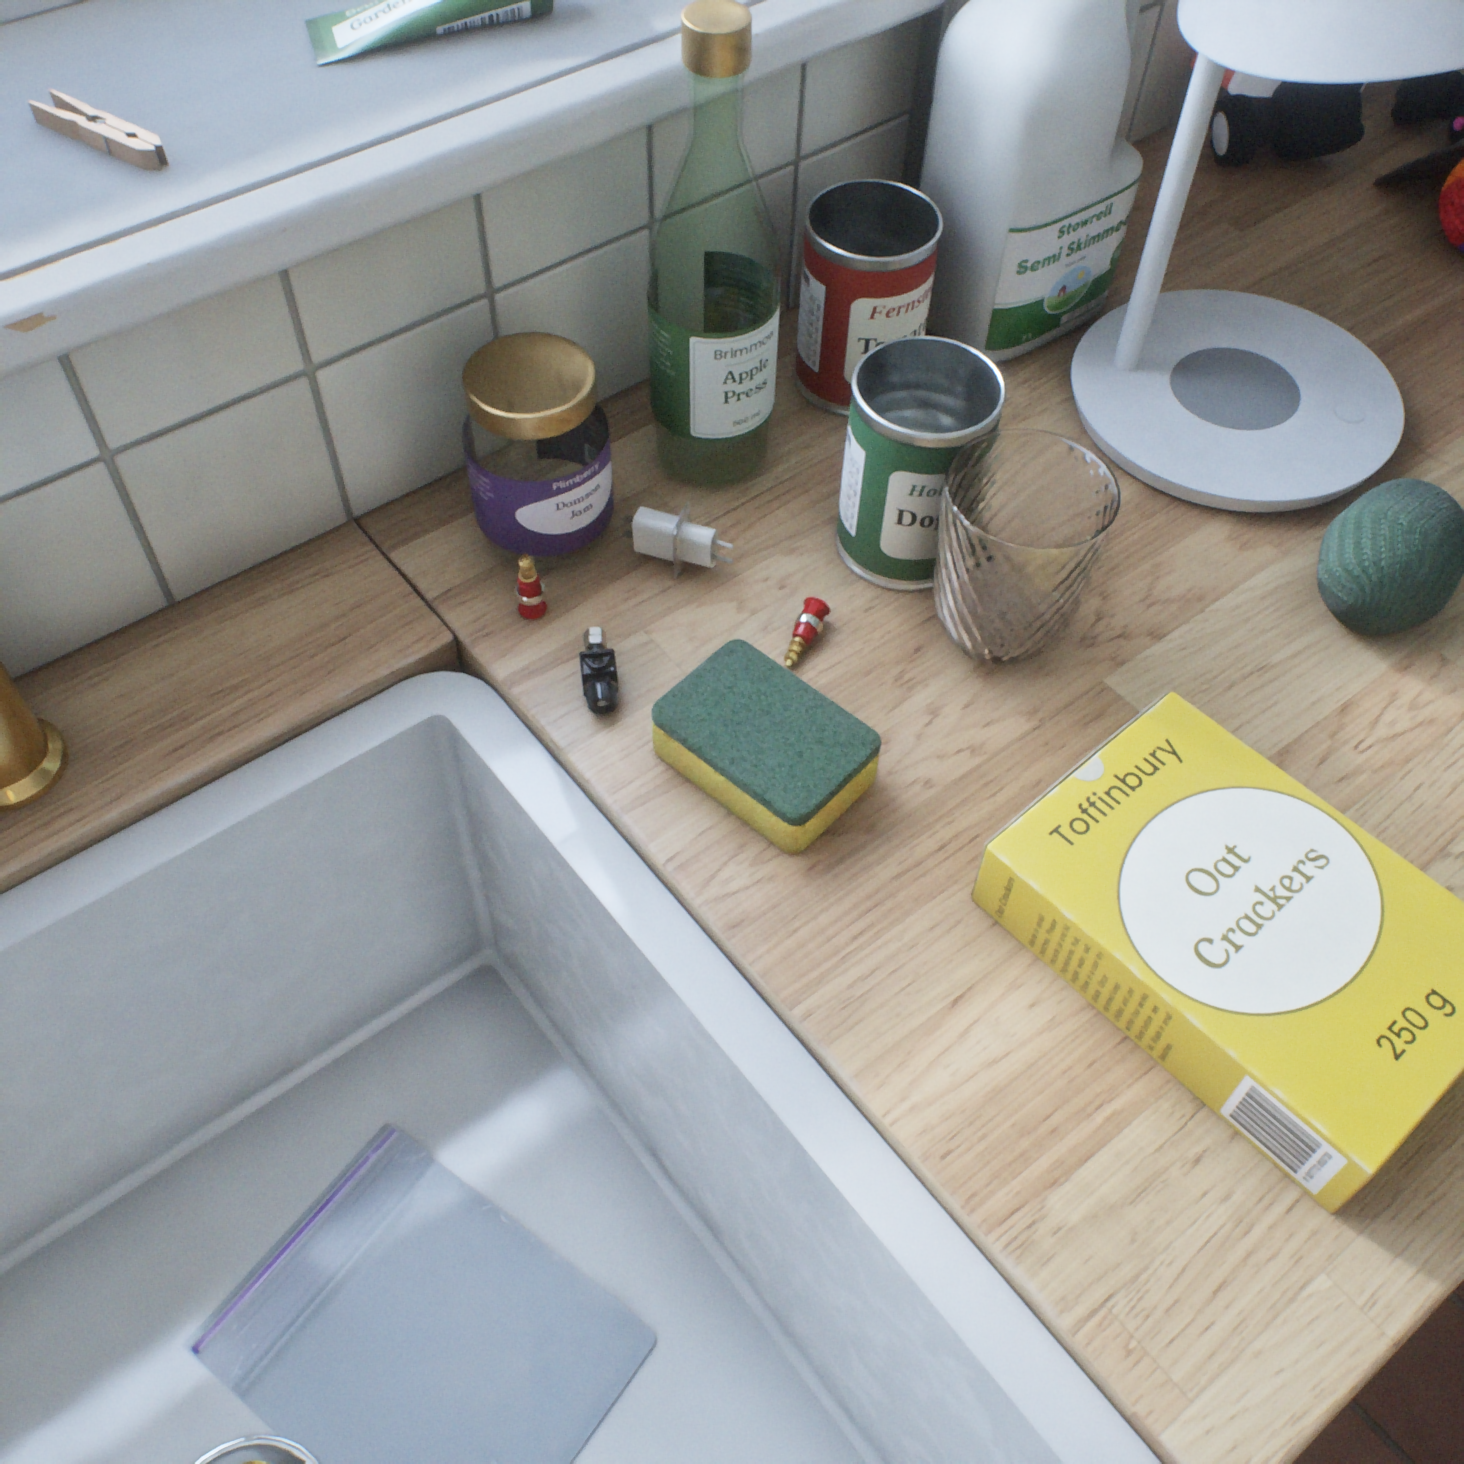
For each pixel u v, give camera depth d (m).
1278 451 0.811
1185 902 0.599
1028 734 0.707
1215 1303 0.546
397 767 0.730
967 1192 0.569
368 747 0.707
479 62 0.695
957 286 0.848
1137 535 0.793
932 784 0.688
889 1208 0.574
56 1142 0.752
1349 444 0.815
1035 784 0.689
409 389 0.749
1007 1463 0.574
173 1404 0.747
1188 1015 0.568
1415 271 0.944
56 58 0.687
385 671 0.724
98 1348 0.763
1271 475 0.799
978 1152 0.579
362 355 0.716
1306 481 0.796
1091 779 0.636
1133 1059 0.605
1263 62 0.625
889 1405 0.674
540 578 0.764
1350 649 0.745
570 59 0.699
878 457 0.700
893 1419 0.680
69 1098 0.735
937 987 0.623
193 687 0.714
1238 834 0.620
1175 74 1.003
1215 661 0.739
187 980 0.733
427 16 0.694
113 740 0.693
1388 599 0.717
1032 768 0.695
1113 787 0.634
